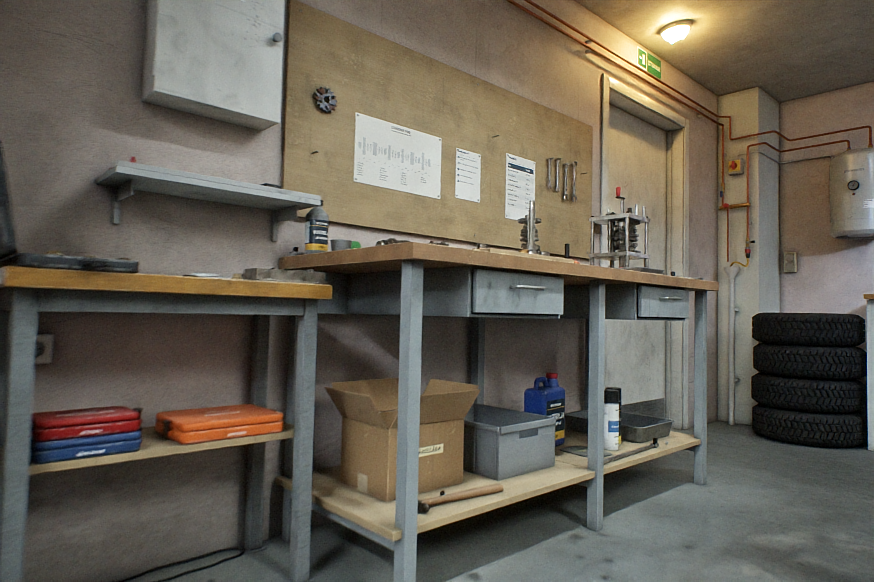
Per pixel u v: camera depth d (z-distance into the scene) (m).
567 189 2.958
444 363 2.375
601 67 3.230
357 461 1.729
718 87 4.156
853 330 3.393
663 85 3.732
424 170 2.295
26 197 1.427
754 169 4.110
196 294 1.374
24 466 1.138
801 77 3.954
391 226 2.179
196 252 1.704
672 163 3.953
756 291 4.062
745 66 3.803
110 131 1.555
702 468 2.550
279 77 1.768
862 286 3.983
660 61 3.707
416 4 2.306
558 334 2.912
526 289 1.711
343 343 2.045
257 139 1.839
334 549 1.771
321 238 1.808
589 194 3.095
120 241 1.567
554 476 1.912
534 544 1.846
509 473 1.880
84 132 1.514
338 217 2.020
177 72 1.564
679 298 2.309
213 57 1.631
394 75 2.201
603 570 1.667
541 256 1.739
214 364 1.734
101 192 1.538
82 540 1.495
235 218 1.786
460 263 1.499
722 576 1.646
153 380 1.617
